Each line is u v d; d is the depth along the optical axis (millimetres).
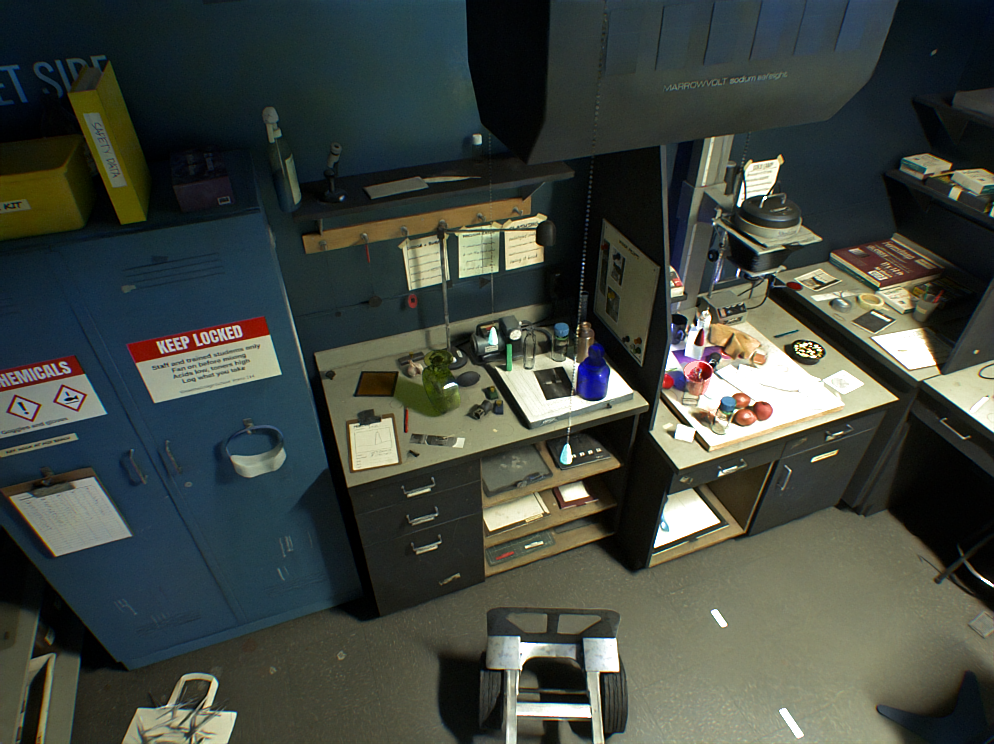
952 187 2524
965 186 2513
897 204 2958
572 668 2386
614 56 525
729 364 2529
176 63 1631
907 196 2938
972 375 2356
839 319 2645
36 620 2112
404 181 1921
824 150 2595
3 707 1883
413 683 2349
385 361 2402
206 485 1931
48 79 1553
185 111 1705
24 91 1550
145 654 2345
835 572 2684
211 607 2282
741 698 2288
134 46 1576
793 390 2403
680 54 544
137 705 2292
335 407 2206
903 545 2782
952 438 2296
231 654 2441
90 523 1832
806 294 2801
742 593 2617
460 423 2136
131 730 2217
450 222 2175
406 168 2006
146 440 1753
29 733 2102
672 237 2592
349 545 2342
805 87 613
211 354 1667
